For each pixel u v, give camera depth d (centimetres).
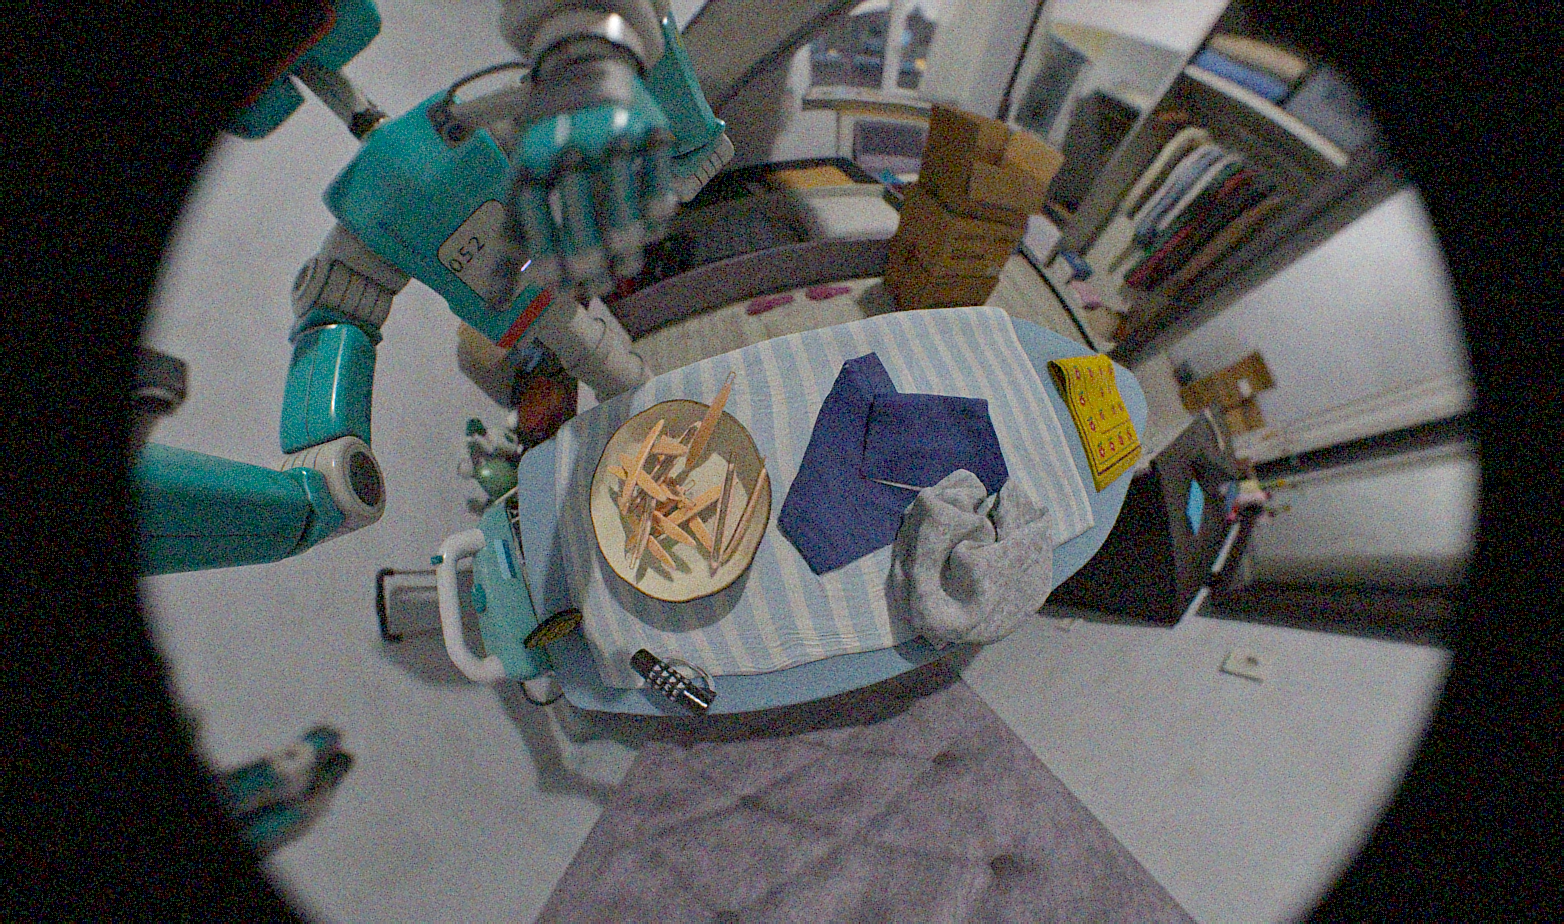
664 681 18.3
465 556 19.9
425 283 8.9
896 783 23.9
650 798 23.3
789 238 144.6
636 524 24.2
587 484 29.3
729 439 27.0
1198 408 105.5
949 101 90.5
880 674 24.3
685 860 12.5
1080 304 130.2
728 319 137.5
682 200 19.8
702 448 26.1
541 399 65.6
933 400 28.3
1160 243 47.3
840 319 135.3
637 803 21.3
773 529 27.8
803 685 24.3
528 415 64.7
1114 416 29.0
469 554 20.6
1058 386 30.6
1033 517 26.0
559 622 20.9
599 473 25.0
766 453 29.4
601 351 42.1
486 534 24.6
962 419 28.2
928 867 9.4
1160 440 52.5
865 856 12.8
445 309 38.2
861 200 125.2
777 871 11.9
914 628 24.4
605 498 25.7
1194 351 103.1
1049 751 25.1
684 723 47.4
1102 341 124.7
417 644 20.4
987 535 23.5
